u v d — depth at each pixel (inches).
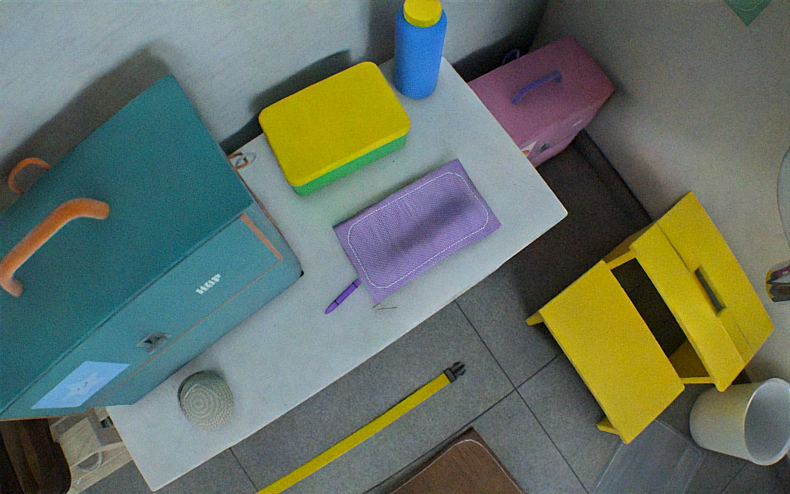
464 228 24.80
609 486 38.64
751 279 33.17
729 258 32.17
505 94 34.86
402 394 40.65
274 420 39.70
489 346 41.86
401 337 41.87
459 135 27.31
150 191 13.74
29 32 13.15
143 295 13.44
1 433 23.26
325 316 24.60
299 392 23.60
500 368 41.40
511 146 27.24
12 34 12.61
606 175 44.68
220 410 21.36
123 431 22.56
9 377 12.04
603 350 36.13
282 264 20.89
